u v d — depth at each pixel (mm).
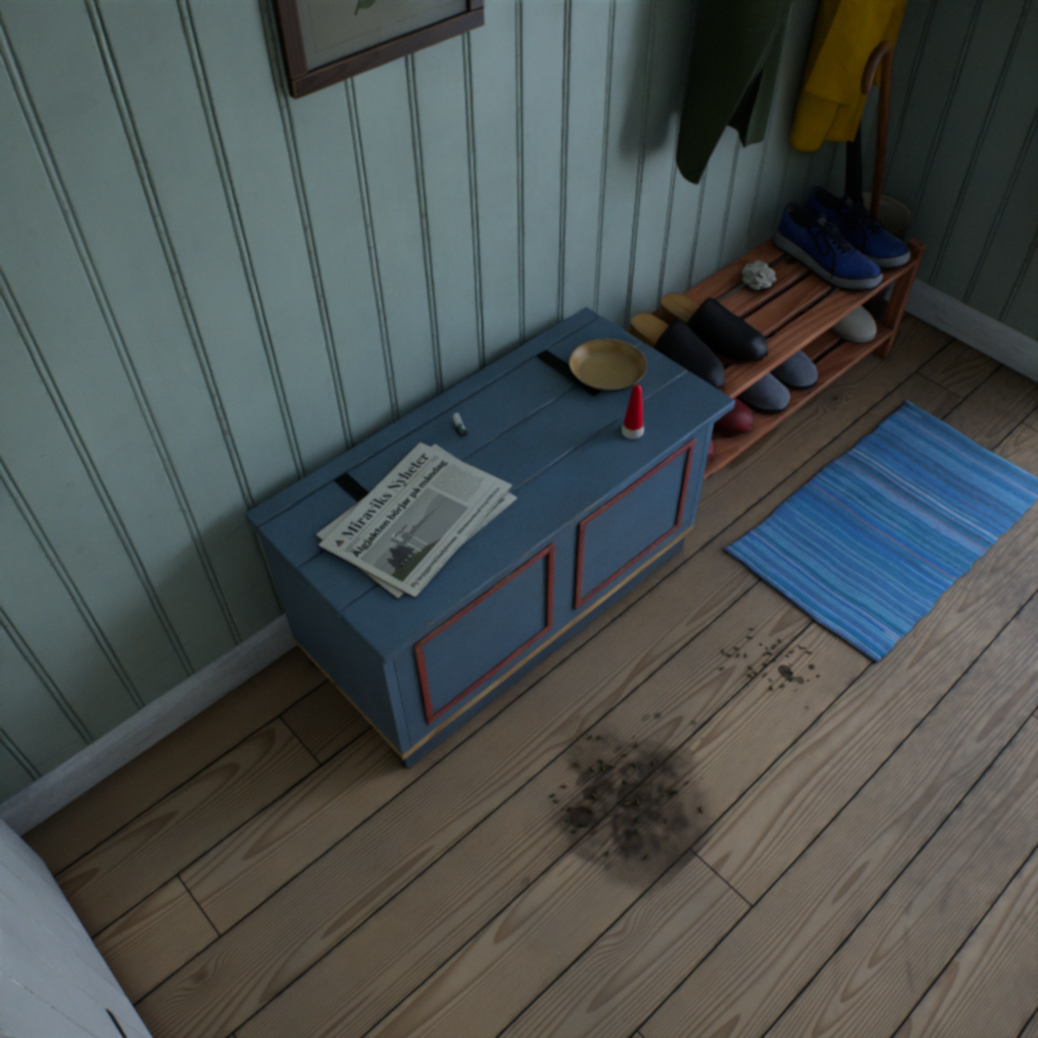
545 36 1562
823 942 1622
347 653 1665
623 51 1710
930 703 1915
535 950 1623
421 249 1648
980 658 1980
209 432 1553
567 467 1712
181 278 1357
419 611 1517
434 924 1654
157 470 1522
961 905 1656
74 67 1093
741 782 1815
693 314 2093
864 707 1912
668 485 1899
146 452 1486
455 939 1637
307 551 1598
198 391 1491
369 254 1577
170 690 1845
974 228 2444
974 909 1651
